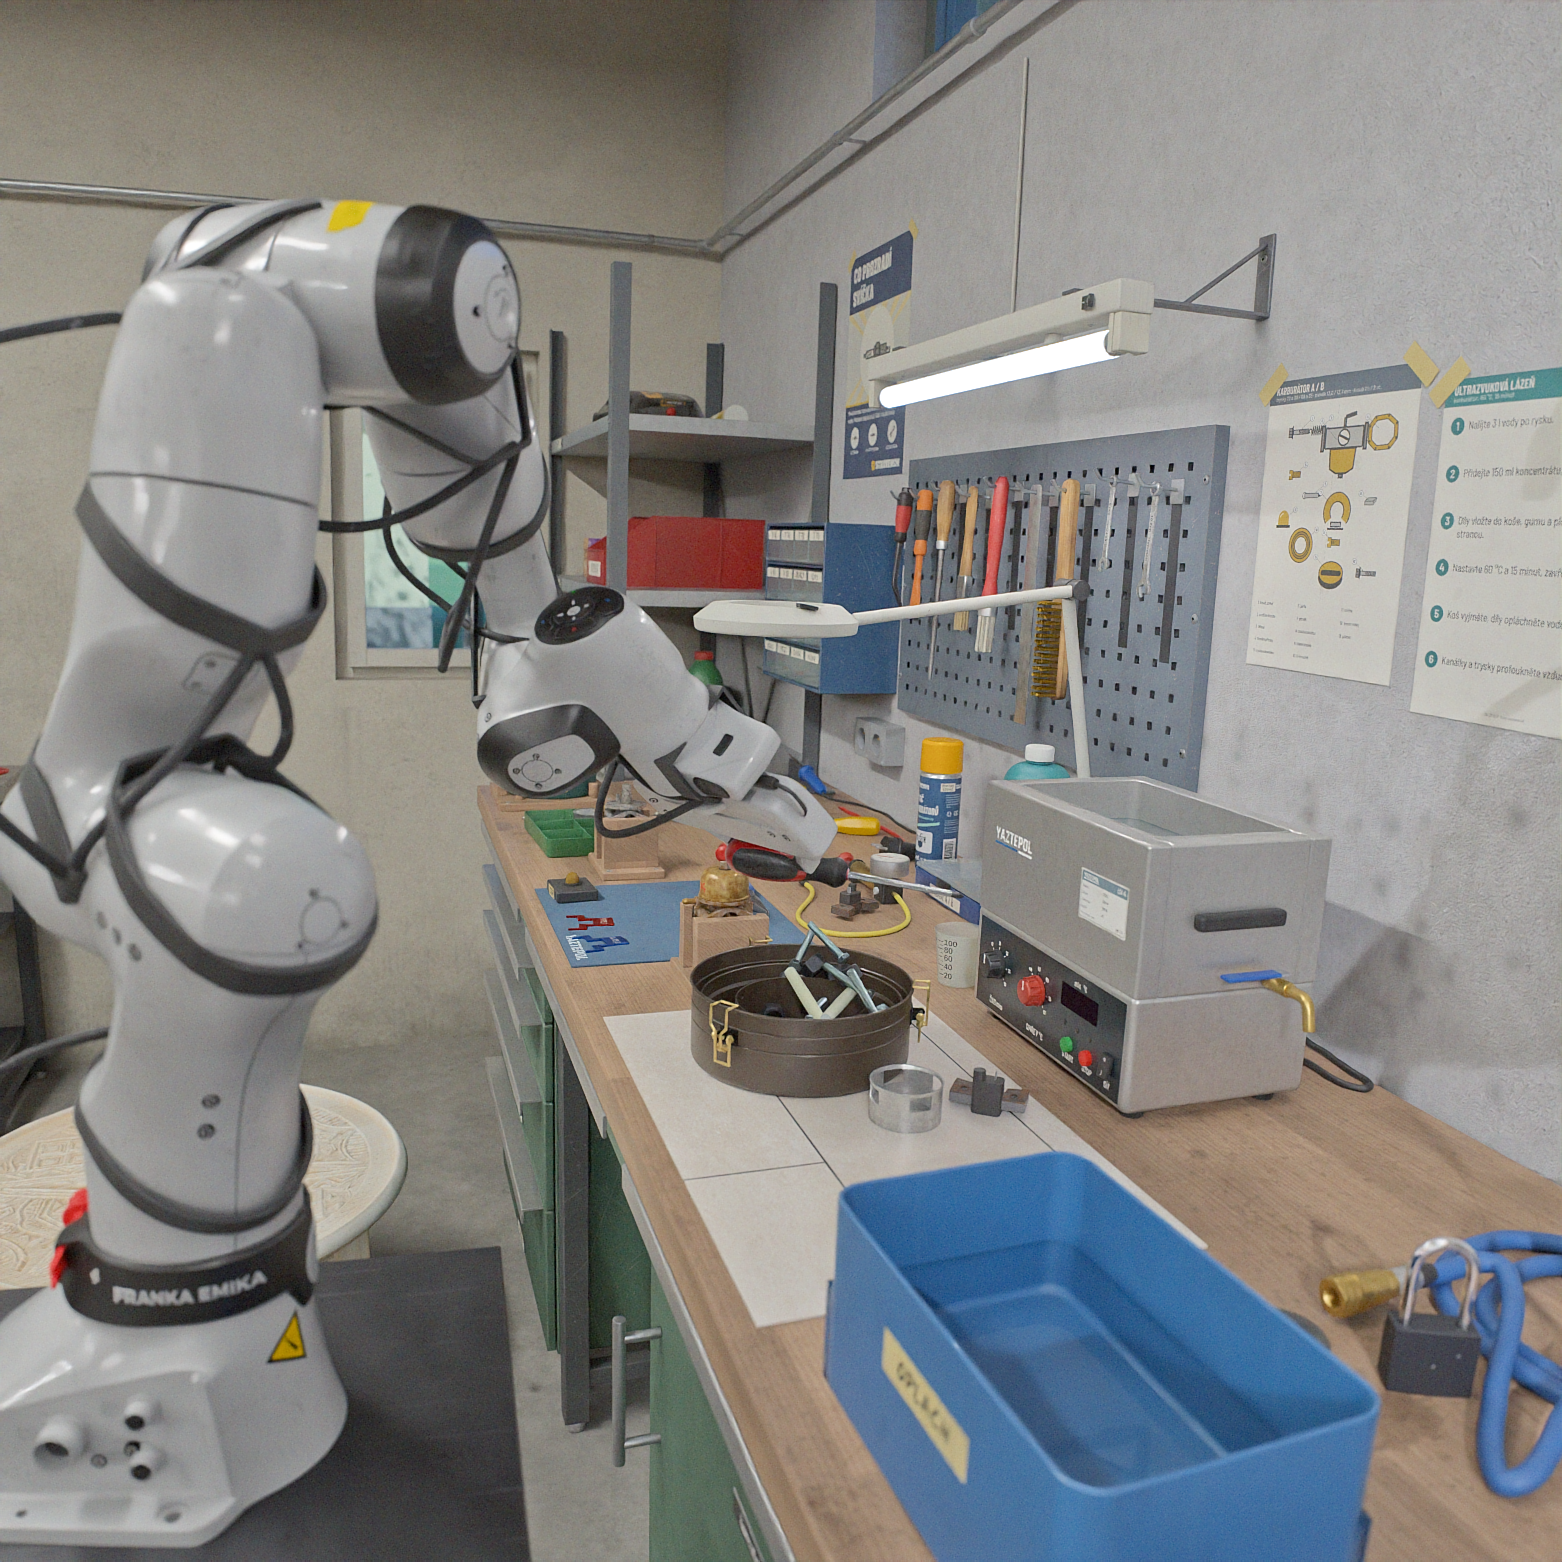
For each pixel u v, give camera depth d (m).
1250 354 1.341
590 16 3.080
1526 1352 0.746
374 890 0.611
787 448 2.765
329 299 0.640
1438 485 1.105
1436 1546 0.608
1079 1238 0.760
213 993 0.562
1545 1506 0.634
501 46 3.030
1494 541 1.050
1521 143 1.003
